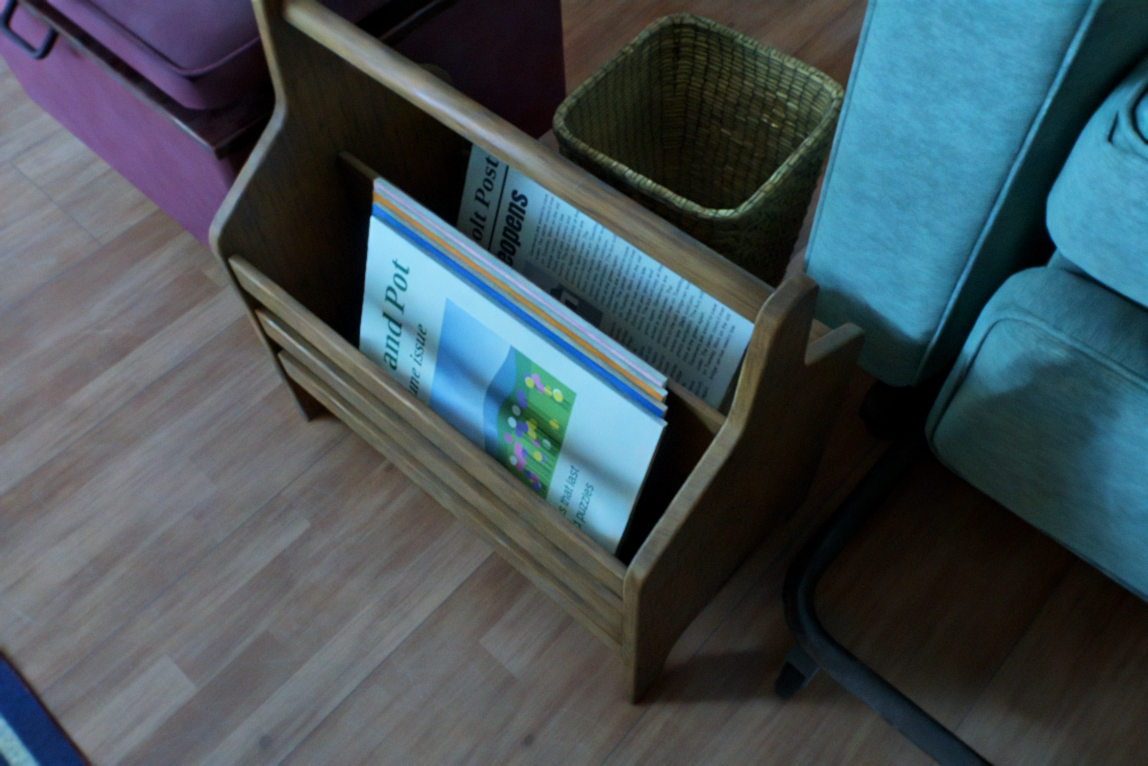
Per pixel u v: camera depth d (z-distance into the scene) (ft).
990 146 1.897
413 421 2.318
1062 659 2.732
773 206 2.761
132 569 2.946
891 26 1.873
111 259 3.584
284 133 2.423
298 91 2.383
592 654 2.770
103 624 2.859
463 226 2.861
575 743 2.645
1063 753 2.603
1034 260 2.554
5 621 2.873
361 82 2.525
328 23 2.143
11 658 2.815
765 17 4.198
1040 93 1.774
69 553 2.979
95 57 2.599
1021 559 2.887
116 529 3.016
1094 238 1.796
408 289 2.510
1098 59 1.742
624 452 2.247
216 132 2.439
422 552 2.947
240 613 2.863
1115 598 2.819
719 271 1.754
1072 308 1.975
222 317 3.433
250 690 2.745
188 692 2.748
